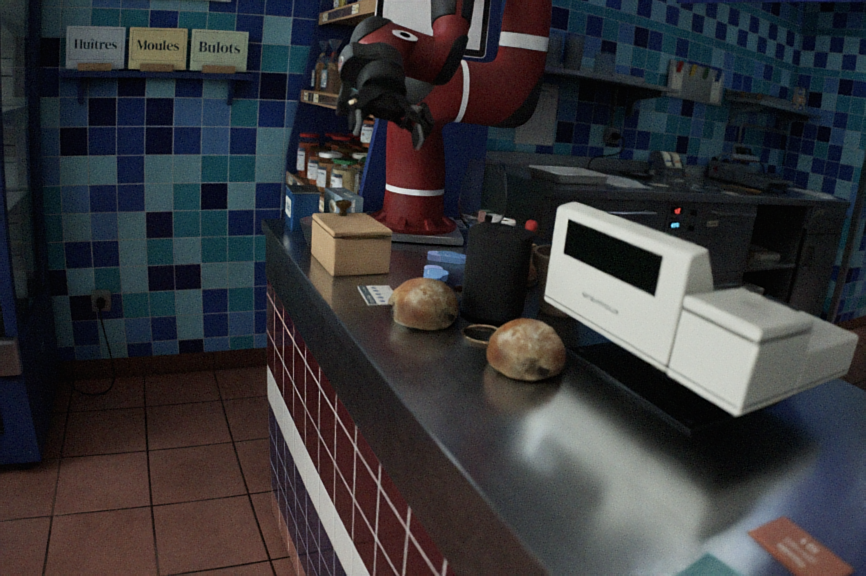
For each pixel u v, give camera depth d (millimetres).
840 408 715
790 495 528
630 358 827
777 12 3387
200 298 2350
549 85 2783
